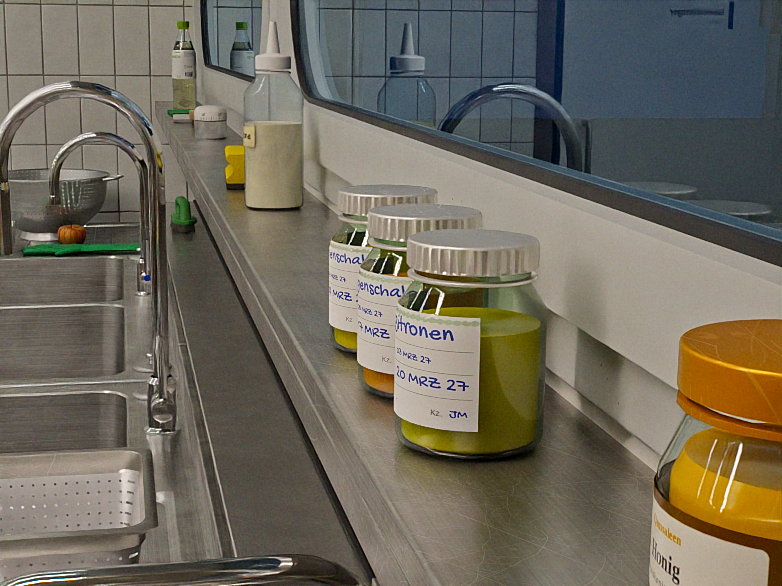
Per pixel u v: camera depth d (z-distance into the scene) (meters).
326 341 0.831
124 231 3.817
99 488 1.470
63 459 1.462
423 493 0.555
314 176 1.572
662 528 0.322
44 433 2.068
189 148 2.261
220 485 1.466
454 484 0.567
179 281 2.685
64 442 2.077
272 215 1.419
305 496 1.433
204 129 2.461
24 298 3.319
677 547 0.315
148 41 3.884
